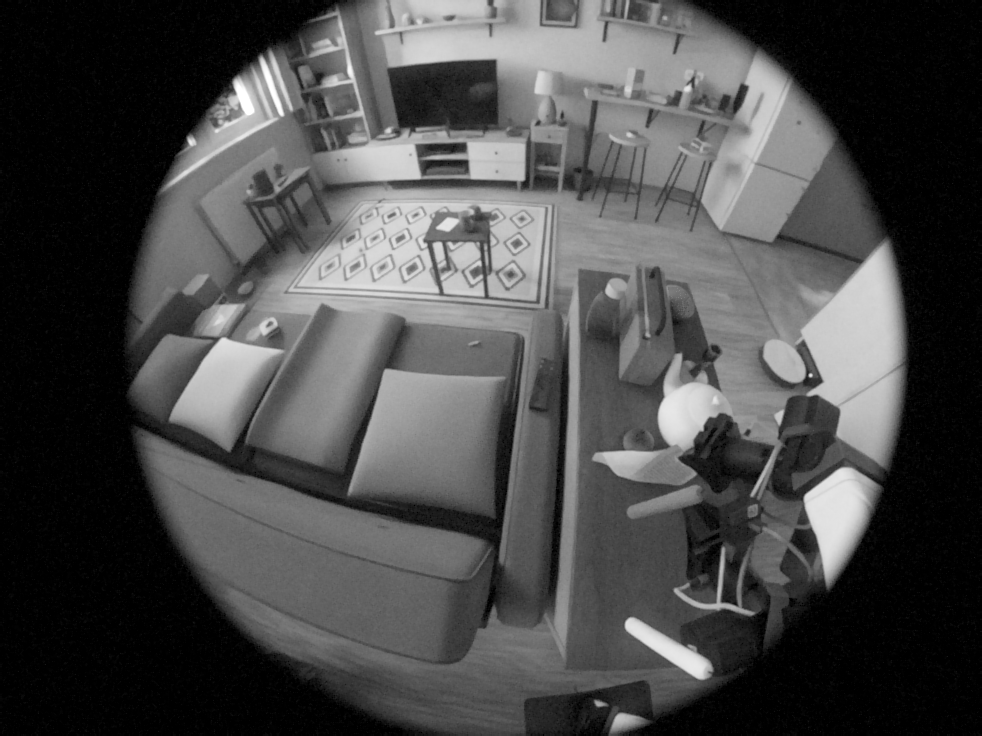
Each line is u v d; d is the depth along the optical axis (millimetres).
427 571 345
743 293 1914
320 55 1885
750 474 297
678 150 2391
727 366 1551
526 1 1581
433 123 2301
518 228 2269
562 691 759
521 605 514
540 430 735
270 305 1824
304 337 1006
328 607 299
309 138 2366
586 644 362
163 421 793
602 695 308
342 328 1083
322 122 2435
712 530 329
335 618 292
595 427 574
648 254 2121
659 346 521
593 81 2040
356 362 980
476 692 757
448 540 575
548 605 623
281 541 338
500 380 910
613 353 675
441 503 701
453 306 1782
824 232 2127
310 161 2510
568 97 2184
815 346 1456
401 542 433
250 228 1927
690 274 2005
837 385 978
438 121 2285
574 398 697
